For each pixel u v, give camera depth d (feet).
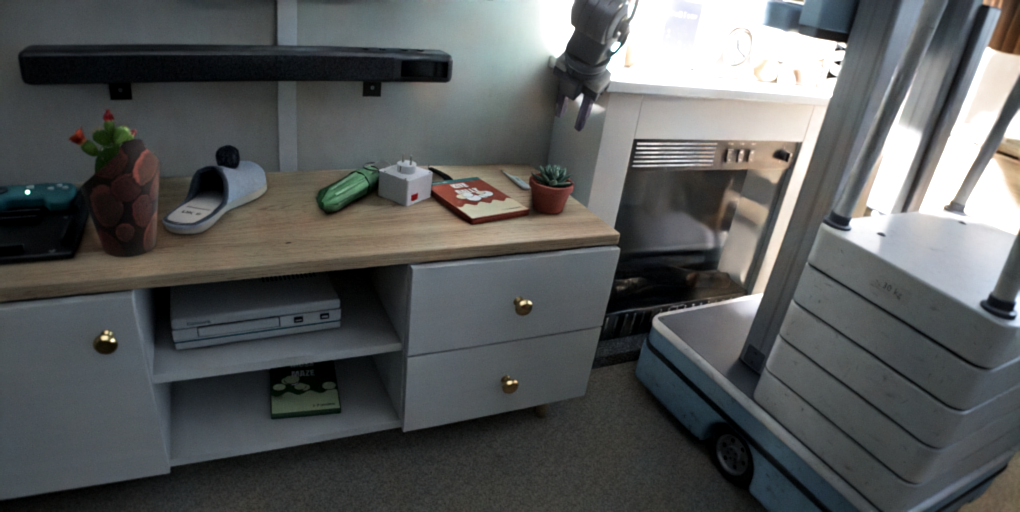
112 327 2.801
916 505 3.229
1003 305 2.591
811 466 3.505
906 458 3.010
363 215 3.678
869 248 3.158
